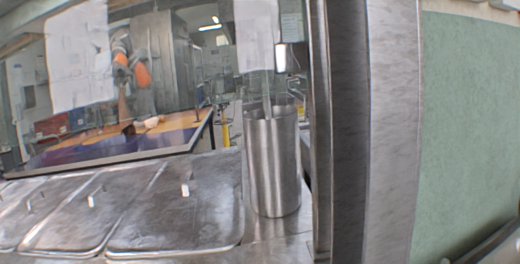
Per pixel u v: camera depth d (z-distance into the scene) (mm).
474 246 363
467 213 338
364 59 235
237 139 4778
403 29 152
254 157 481
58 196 650
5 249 354
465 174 319
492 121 312
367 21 149
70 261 372
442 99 286
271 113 574
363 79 239
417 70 160
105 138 1860
